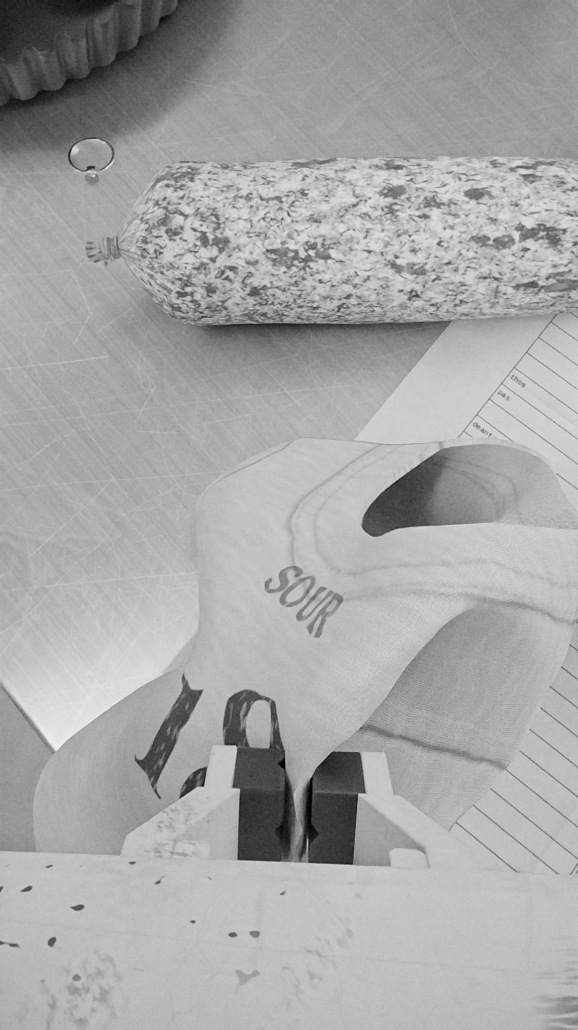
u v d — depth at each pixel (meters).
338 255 0.315
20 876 0.120
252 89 0.391
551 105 0.394
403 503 0.317
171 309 0.330
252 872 0.124
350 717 0.166
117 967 0.106
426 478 0.301
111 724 0.271
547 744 0.329
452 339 0.366
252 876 0.123
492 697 0.193
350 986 0.105
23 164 0.379
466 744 0.195
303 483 0.265
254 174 0.316
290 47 0.397
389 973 0.107
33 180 0.378
